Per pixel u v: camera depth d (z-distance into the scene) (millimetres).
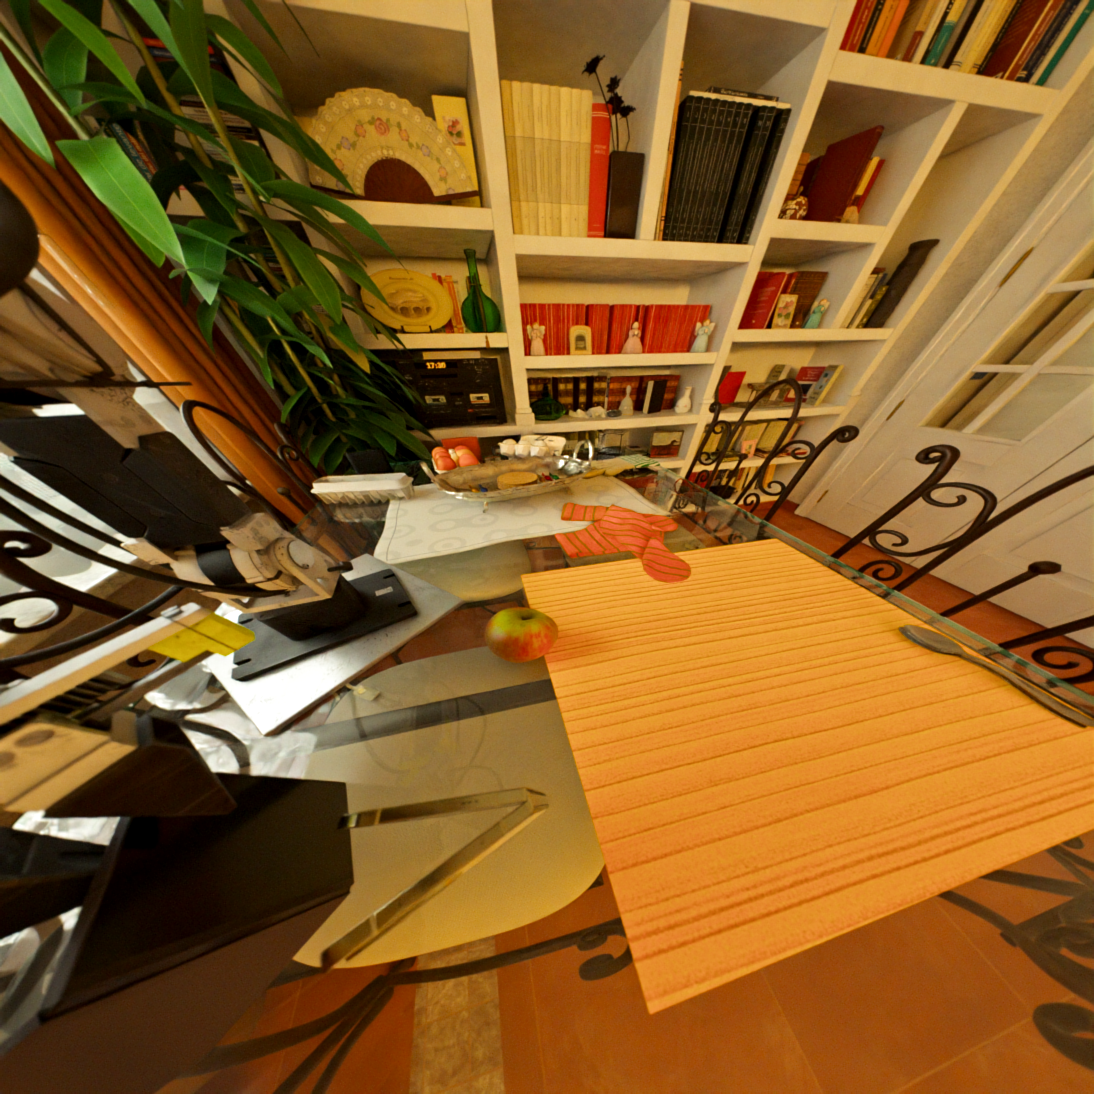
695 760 238
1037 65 856
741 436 1722
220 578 240
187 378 628
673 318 1197
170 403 693
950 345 1210
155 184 557
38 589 269
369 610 366
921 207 1168
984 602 1273
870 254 1088
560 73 818
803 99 791
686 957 160
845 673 299
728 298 1134
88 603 293
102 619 519
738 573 436
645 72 759
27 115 365
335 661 314
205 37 432
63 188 482
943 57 810
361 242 920
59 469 174
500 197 804
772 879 184
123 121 485
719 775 229
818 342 1601
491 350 1321
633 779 228
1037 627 1156
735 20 696
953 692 281
